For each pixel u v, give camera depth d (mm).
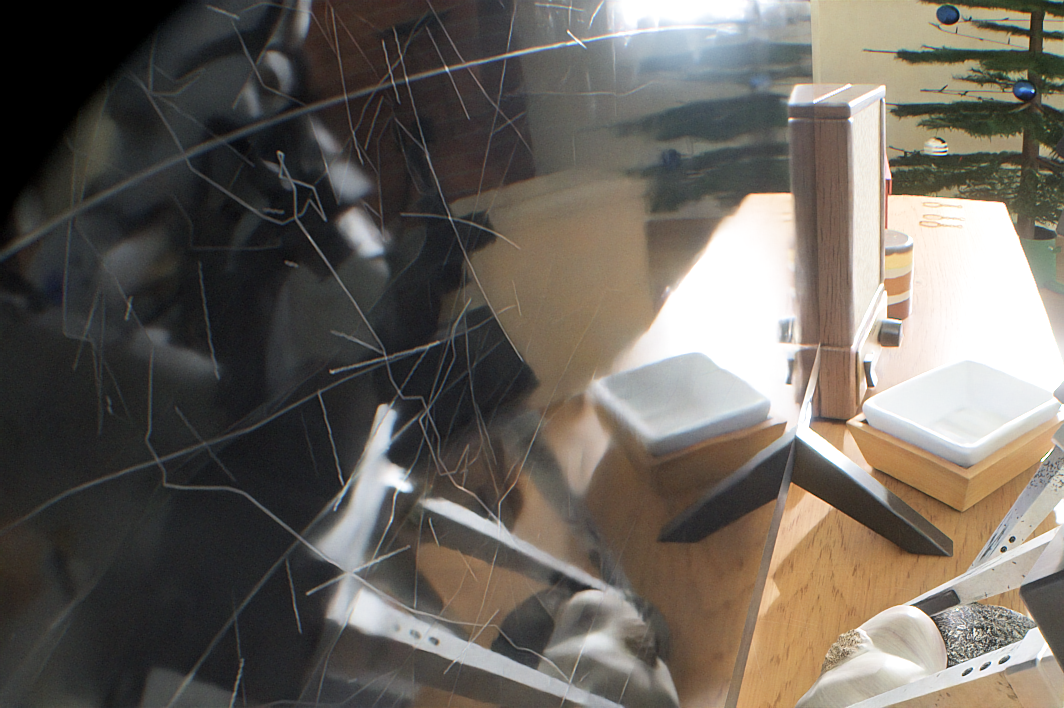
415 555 94
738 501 290
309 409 69
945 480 481
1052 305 2083
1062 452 373
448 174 83
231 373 56
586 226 129
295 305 63
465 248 92
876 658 287
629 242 151
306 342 66
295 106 53
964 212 1011
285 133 53
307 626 74
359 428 78
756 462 318
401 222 76
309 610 74
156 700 53
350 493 78
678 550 217
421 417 90
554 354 126
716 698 278
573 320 131
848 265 485
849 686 278
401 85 67
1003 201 1800
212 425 55
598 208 132
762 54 245
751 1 216
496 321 105
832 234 471
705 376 226
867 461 531
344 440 76
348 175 64
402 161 73
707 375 229
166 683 54
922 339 684
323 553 75
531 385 119
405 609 93
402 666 93
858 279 527
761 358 309
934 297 759
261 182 52
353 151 64
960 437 520
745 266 263
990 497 512
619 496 167
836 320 516
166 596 53
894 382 624
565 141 113
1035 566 181
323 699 77
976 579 299
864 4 2106
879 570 464
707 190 203
